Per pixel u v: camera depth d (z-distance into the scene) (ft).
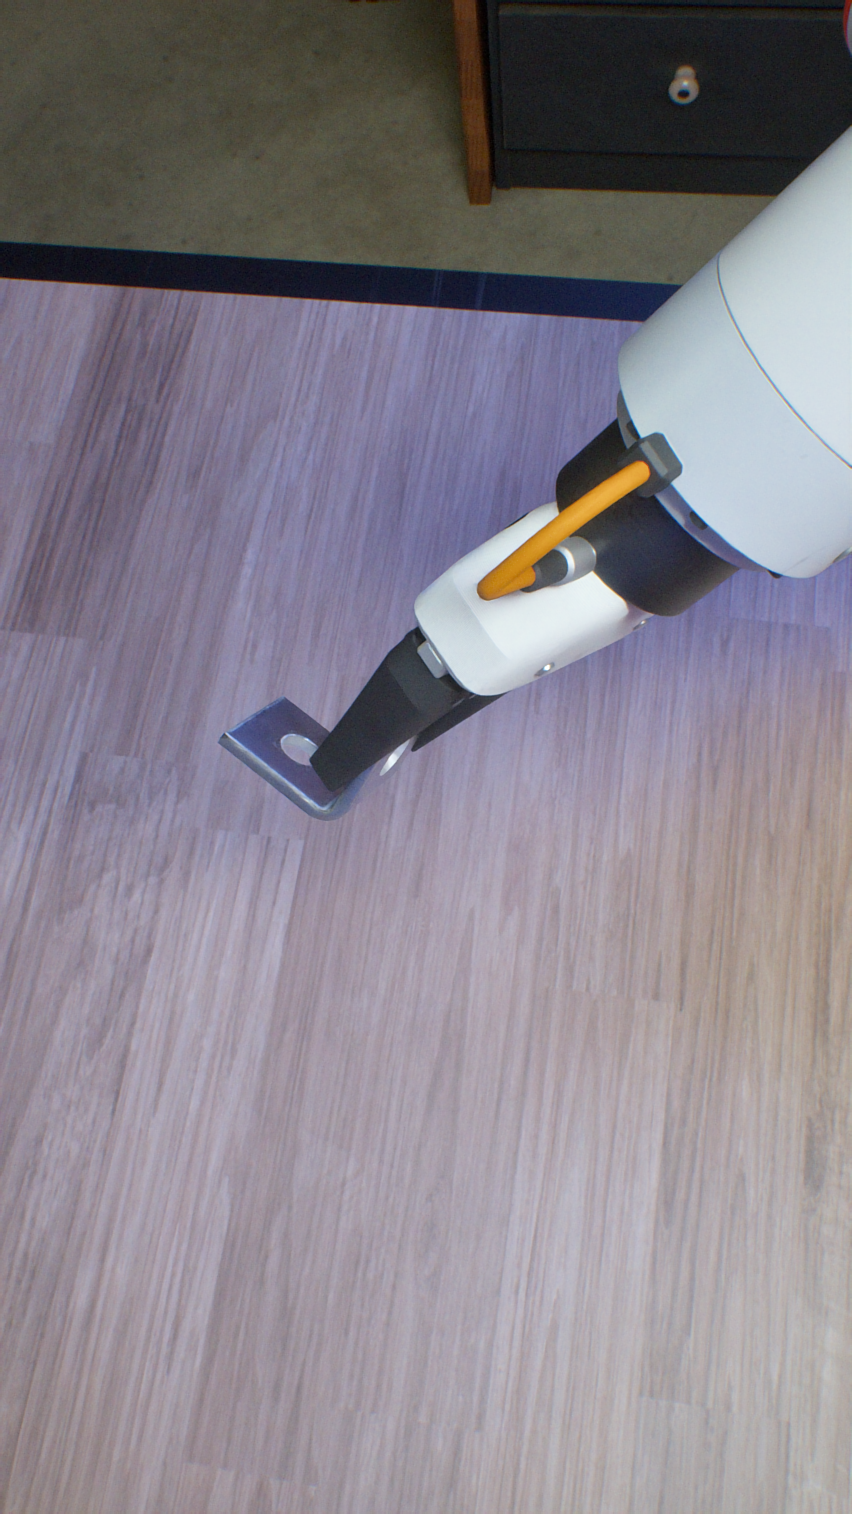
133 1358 2.069
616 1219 2.088
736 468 1.124
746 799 2.322
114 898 2.347
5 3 6.638
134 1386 2.055
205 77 6.345
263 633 2.517
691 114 5.405
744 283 1.099
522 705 2.421
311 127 6.175
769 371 1.084
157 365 2.767
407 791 2.377
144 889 2.349
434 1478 1.976
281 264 2.851
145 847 2.378
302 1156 2.161
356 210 5.972
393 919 2.293
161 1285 2.105
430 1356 2.037
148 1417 2.037
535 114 5.497
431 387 2.692
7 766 2.458
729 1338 2.013
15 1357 2.084
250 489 2.637
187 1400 2.041
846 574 2.465
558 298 2.760
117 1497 2.000
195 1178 2.161
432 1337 2.047
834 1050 2.155
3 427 2.740
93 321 2.822
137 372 2.764
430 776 2.384
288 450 2.664
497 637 1.246
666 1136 2.127
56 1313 2.102
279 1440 2.011
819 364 1.063
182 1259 2.117
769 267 1.082
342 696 2.456
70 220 6.084
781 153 5.518
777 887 2.260
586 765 2.368
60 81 6.411
